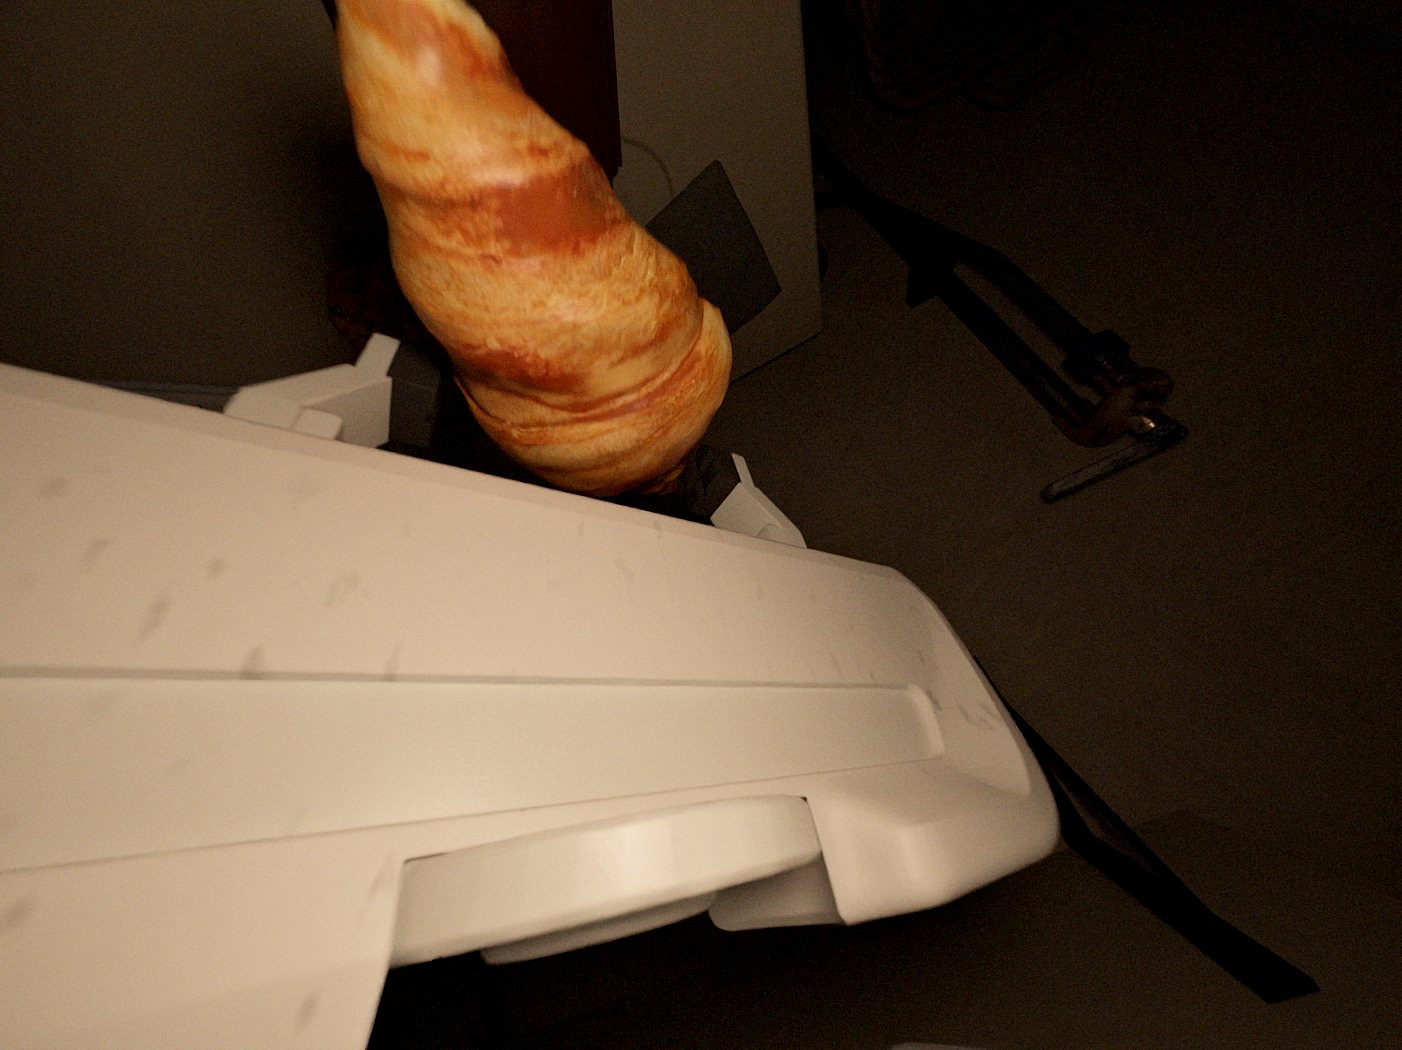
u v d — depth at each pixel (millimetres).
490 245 66
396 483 66
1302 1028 155
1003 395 428
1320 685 304
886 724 92
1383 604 306
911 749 91
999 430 419
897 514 425
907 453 440
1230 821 298
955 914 296
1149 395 296
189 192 188
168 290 213
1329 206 389
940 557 402
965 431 429
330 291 232
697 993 334
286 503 57
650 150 237
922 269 442
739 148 253
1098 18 524
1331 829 283
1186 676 326
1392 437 331
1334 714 298
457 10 52
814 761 77
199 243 203
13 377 51
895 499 430
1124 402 305
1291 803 292
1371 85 408
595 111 193
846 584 112
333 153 194
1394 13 406
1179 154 445
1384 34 416
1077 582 364
